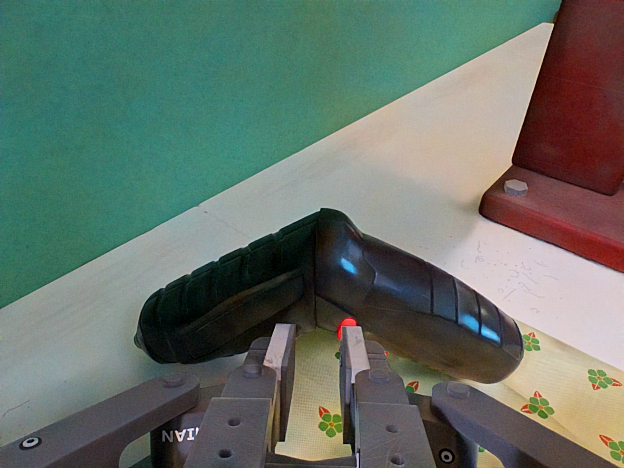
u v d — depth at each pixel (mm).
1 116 217
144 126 279
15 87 216
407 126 453
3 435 194
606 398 212
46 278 269
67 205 261
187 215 326
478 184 366
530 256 294
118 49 247
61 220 262
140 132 278
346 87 429
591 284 274
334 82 411
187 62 284
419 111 485
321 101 408
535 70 601
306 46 363
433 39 526
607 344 238
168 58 272
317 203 340
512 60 635
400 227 318
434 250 298
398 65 488
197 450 73
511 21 702
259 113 352
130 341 235
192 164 321
